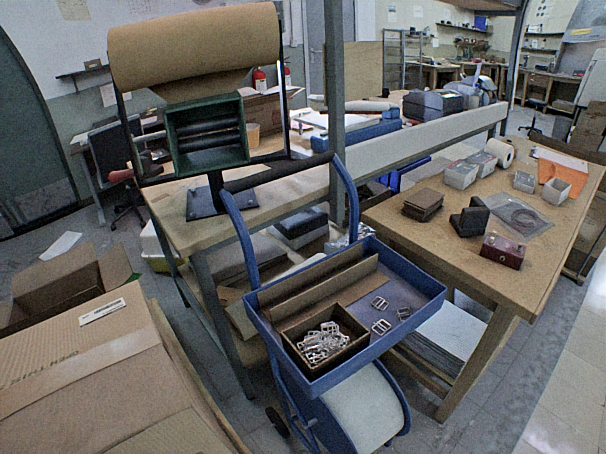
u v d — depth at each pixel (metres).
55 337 0.418
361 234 1.570
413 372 1.157
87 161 2.525
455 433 1.040
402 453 1.005
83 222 2.561
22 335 0.419
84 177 2.693
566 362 1.211
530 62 5.693
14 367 0.372
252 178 0.624
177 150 0.790
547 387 1.127
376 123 1.241
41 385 0.348
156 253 1.864
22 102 2.134
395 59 4.723
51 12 1.972
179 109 0.666
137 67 0.544
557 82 5.362
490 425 1.038
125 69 0.536
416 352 1.194
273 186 0.962
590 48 4.796
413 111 1.473
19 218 2.444
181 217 0.843
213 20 0.551
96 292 0.952
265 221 0.857
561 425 0.998
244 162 0.785
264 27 0.582
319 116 1.329
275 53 0.633
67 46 2.108
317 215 1.711
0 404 0.331
